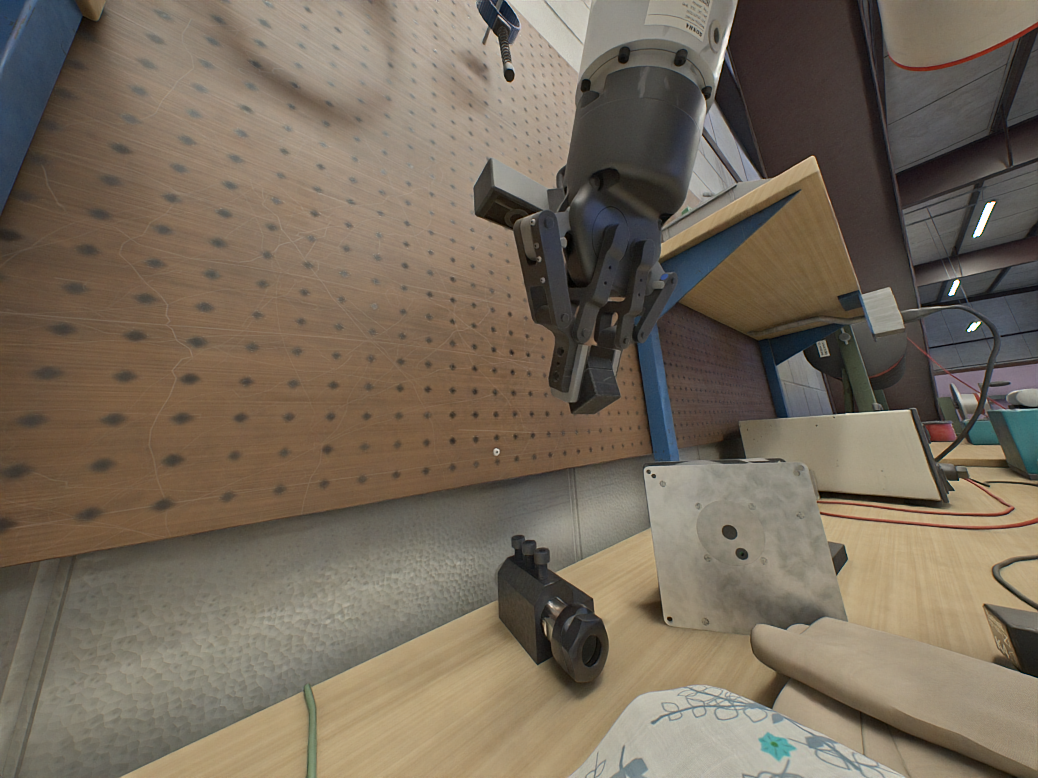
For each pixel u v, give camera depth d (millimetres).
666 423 479
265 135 242
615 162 143
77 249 170
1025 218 8735
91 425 161
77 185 175
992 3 137
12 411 147
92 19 191
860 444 517
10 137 154
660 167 142
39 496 147
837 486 535
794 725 110
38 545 144
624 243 161
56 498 150
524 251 154
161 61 211
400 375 268
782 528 218
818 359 1086
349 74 300
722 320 837
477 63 430
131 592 171
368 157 294
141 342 178
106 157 185
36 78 164
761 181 451
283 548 214
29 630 152
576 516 398
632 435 471
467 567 293
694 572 229
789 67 2492
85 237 173
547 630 199
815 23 2377
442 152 354
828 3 2323
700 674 182
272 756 150
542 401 368
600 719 158
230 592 195
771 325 912
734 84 2673
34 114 165
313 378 227
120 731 160
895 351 942
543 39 569
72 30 182
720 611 219
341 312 249
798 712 133
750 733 109
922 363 1810
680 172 148
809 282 636
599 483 436
